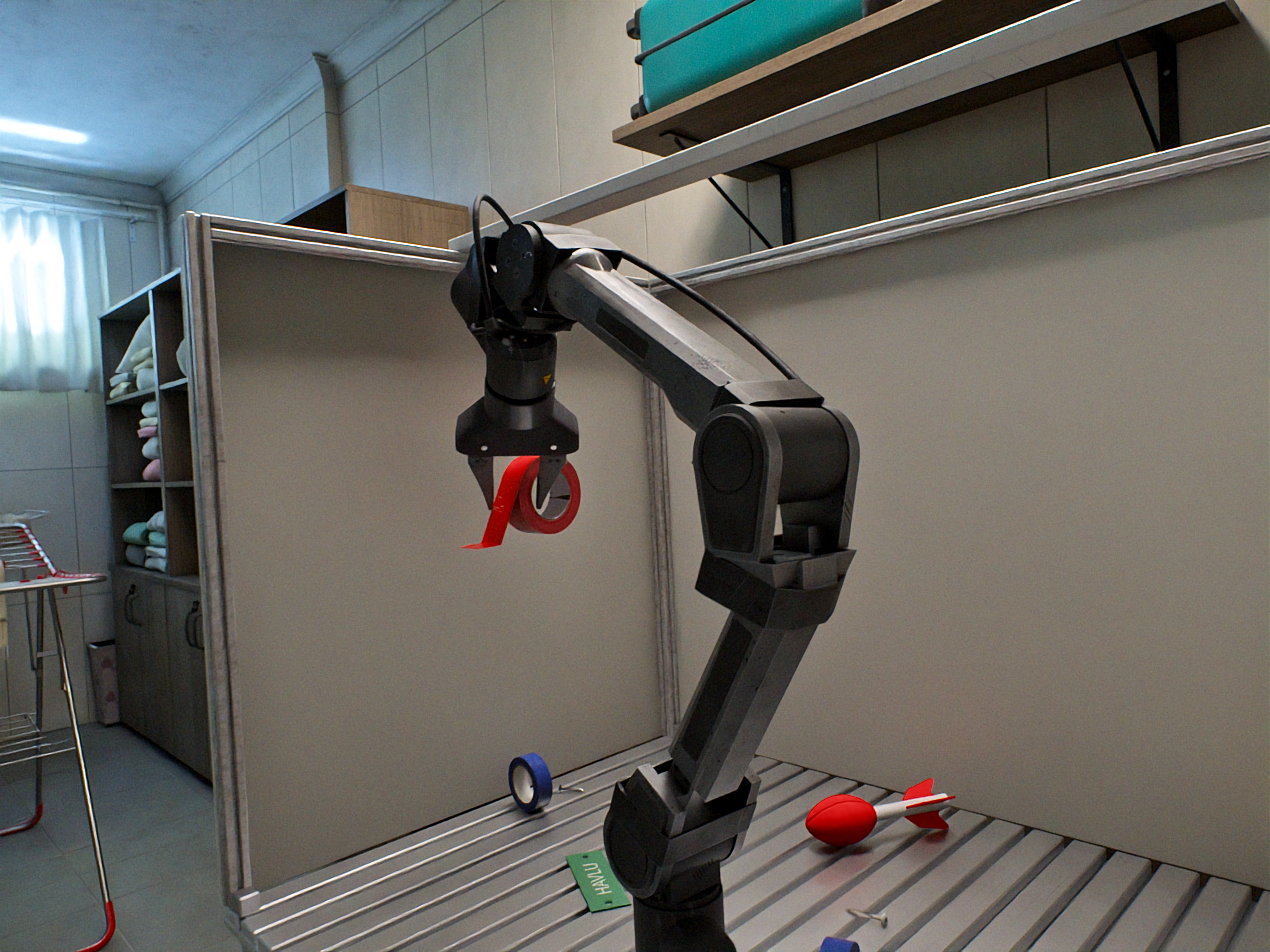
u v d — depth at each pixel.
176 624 3.306
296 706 0.838
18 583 2.186
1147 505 0.771
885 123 1.519
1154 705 0.776
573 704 1.085
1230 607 0.731
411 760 0.925
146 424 3.536
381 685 0.902
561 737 1.070
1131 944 0.657
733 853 0.614
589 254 0.640
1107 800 0.808
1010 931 0.682
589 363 1.113
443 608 0.955
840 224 1.677
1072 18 0.499
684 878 0.585
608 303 0.597
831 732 1.020
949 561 0.905
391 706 0.909
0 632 2.513
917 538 0.929
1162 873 0.759
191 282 0.760
